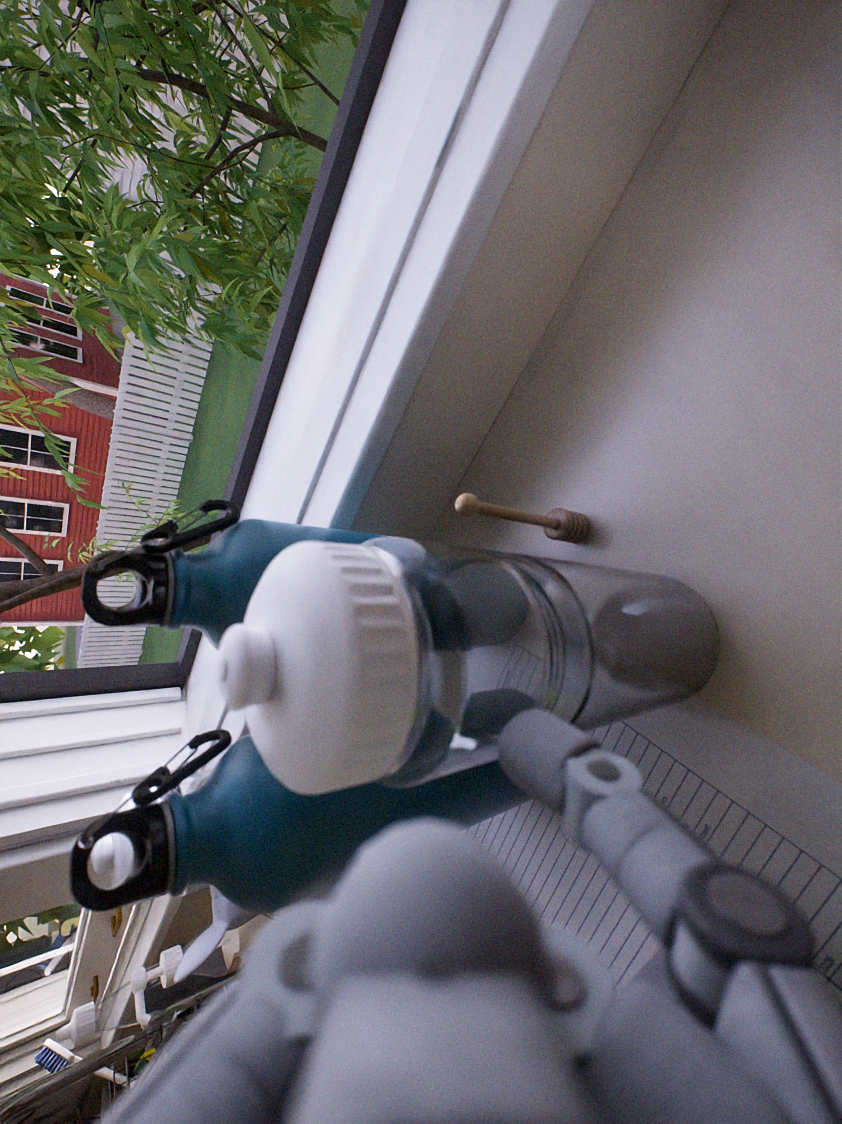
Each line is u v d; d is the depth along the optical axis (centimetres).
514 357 33.0
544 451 32.4
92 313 155.0
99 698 55.7
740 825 22.3
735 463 23.4
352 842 19.3
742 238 23.7
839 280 20.6
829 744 20.0
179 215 132.4
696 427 24.9
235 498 48.4
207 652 55.0
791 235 22.0
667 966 6.4
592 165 26.7
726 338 24.0
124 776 50.2
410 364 27.1
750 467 22.9
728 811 22.7
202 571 20.0
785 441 21.8
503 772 25.7
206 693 53.4
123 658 907.3
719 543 23.8
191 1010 70.5
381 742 10.3
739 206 23.8
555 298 31.4
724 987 5.6
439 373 30.9
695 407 25.0
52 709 52.4
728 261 24.1
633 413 27.6
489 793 25.0
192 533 20.2
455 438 35.2
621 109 25.4
